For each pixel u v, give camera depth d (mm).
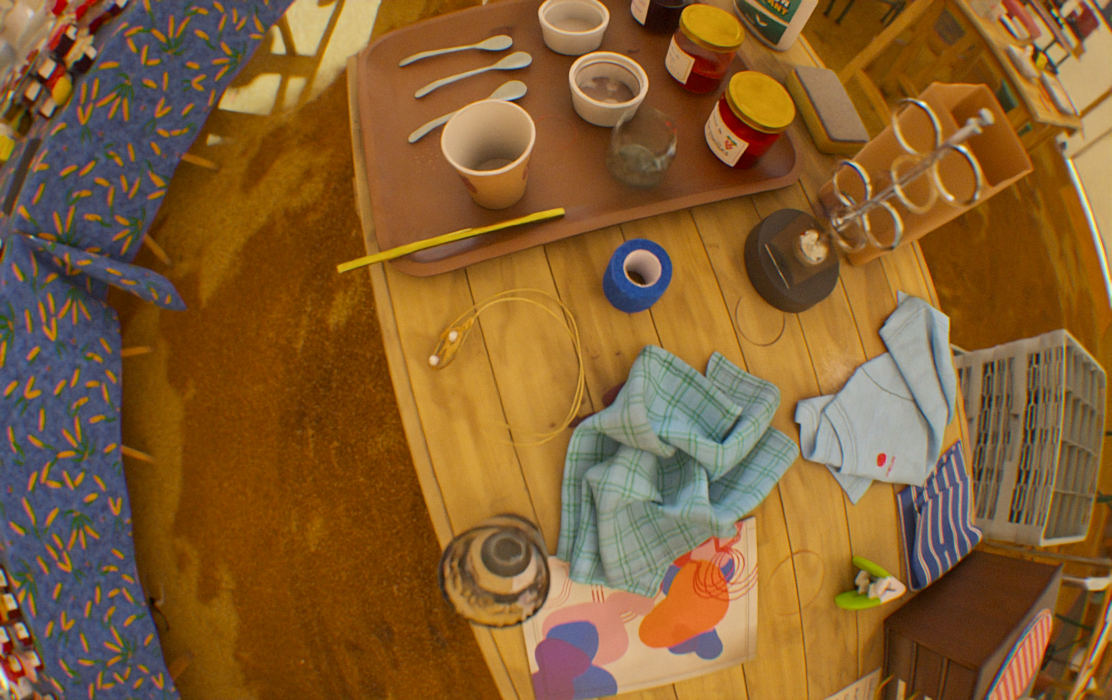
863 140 389
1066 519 451
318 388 1126
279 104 1296
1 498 324
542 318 386
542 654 331
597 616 338
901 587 308
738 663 326
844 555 347
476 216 399
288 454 1093
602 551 319
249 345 1144
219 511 1054
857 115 395
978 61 1489
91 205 688
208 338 1147
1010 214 1272
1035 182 1331
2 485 339
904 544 344
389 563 1048
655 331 386
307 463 1090
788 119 326
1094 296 1222
